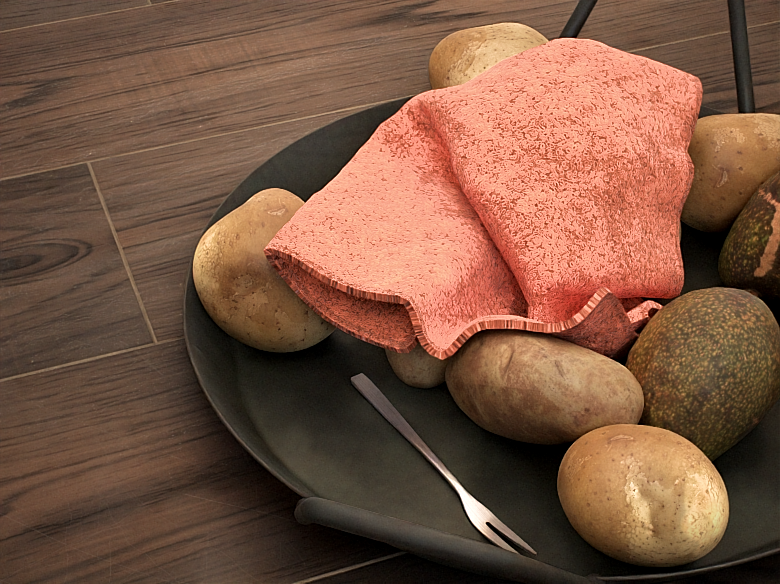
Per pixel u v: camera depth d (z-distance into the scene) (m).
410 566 0.682
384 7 1.084
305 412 0.757
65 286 0.840
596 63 0.775
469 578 0.676
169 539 0.696
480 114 0.769
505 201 0.747
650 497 0.624
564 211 0.746
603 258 0.751
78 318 0.818
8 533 0.699
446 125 0.781
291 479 0.702
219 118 0.972
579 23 0.934
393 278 0.726
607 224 0.754
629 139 0.760
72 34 1.057
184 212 0.893
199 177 0.921
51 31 1.060
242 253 0.750
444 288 0.733
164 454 0.738
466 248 0.754
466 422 0.751
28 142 0.952
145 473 0.728
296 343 0.771
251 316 0.760
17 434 0.749
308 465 0.729
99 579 0.677
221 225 0.761
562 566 0.679
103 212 0.893
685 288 0.831
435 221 0.765
